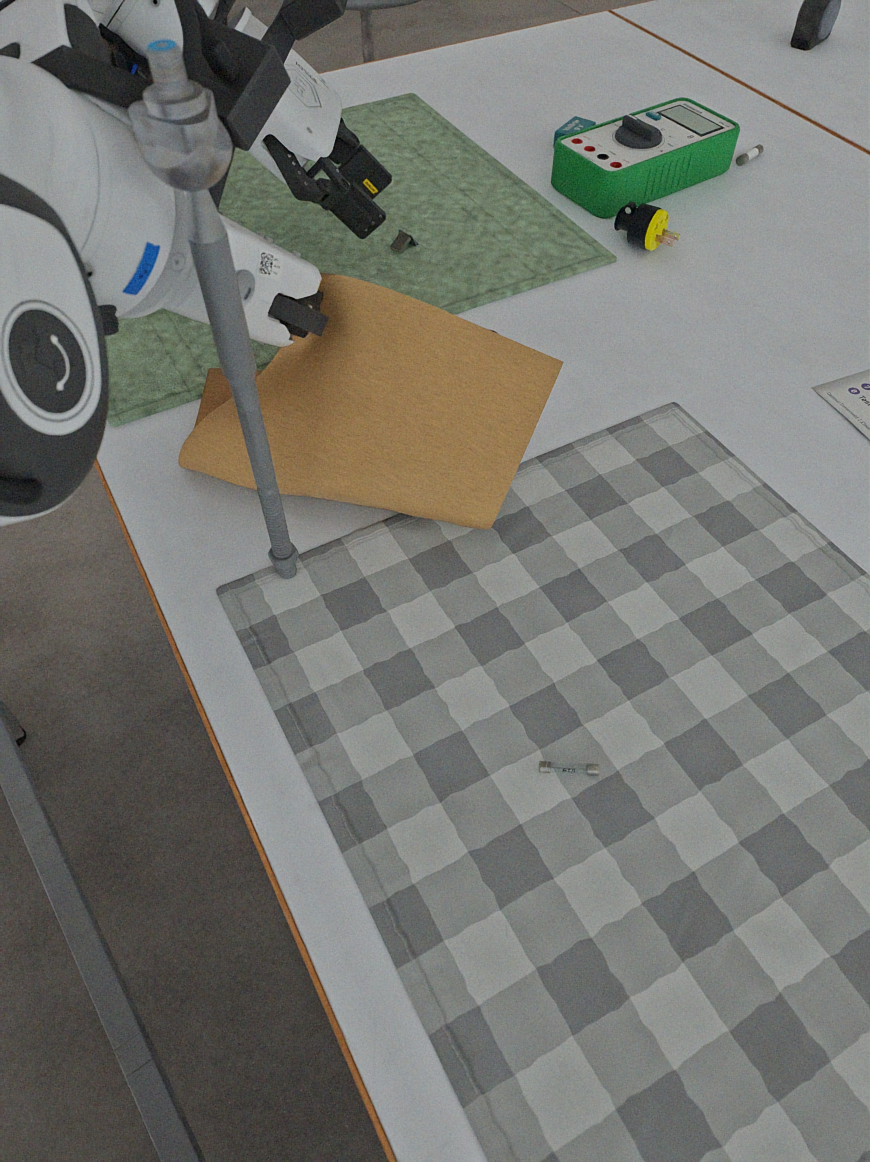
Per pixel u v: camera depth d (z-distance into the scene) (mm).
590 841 420
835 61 1020
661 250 758
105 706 1426
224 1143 1045
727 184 833
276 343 450
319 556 535
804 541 543
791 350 668
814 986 379
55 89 299
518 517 556
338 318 538
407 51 3155
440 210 793
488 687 475
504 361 513
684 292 717
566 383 642
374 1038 367
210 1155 1037
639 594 516
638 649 491
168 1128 939
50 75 304
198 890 1236
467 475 511
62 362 265
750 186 830
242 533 548
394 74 994
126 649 1497
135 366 647
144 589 1580
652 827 425
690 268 740
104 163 309
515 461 508
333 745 453
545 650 491
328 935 393
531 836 422
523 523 552
